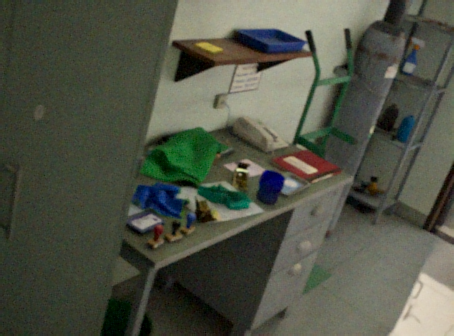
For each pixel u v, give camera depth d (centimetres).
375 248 375.5
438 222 426.7
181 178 213.3
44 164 131.4
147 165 216.2
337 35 316.8
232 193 212.0
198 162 224.2
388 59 320.9
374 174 431.7
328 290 321.4
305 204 239.2
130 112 145.0
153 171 215.4
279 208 218.1
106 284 170.2
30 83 118.7
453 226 434.3
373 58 321.8
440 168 402.9
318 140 359.6
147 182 209.6
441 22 365.4
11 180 126.3
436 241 406.0
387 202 410.8
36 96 121.3
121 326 233.2
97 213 153.0
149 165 216.6
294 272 259.5
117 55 133.2
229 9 237.1
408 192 419.1
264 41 253.6
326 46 313.0
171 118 240.7
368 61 323.5
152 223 184.6
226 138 262.8
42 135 127.2
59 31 118.3
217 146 231.4
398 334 303.0
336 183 250.8
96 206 151.4
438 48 390.0
